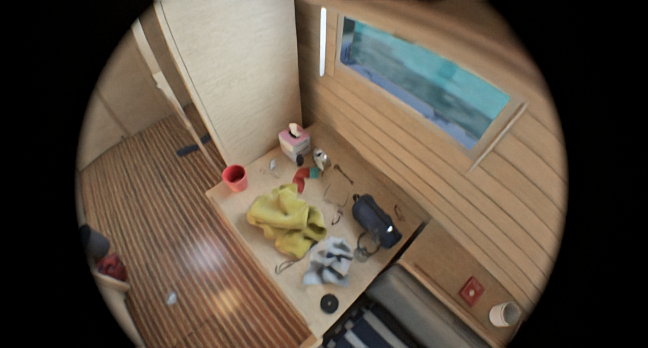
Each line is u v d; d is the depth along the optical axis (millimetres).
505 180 553
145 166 2093
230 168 981
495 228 653
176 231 1729
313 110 1228
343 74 878
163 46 587
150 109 2326
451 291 730
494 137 528
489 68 176
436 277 759
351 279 811
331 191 1021
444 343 744
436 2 264
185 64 601
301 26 908
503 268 693
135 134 2353
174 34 524
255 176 1060
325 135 1223
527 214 538
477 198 660
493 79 179
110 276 1412
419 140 746
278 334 1360
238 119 882
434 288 738
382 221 825
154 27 546
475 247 765
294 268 829
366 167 1095
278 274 815
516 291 678
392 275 800
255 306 1451
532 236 552
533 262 579
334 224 931
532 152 457
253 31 683
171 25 502
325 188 1030
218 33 610
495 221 641
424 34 202
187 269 1566
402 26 213
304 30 915
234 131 907
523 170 501
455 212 768
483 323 664
